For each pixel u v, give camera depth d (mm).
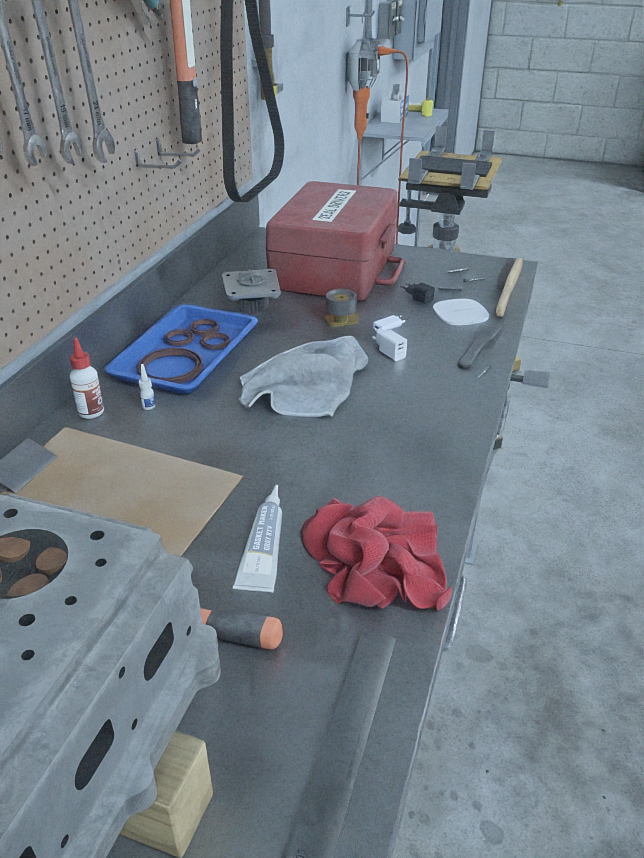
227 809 693
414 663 824
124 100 1245
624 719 1771
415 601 879
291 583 919
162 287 1483
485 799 1615
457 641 1955
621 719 1771
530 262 1715
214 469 1095
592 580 2128
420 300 1542
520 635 1971
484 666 1892
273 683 803
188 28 1284
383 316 1497
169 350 1357
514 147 5521
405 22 2817
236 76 1617
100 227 1247
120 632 593
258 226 1888
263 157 1898
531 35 5092
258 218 1879
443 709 1793
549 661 1904
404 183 3533
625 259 3983
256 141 1838
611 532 2288
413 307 1529
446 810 1596
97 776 573
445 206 2276
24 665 548
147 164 1309
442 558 954
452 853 1524
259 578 922
